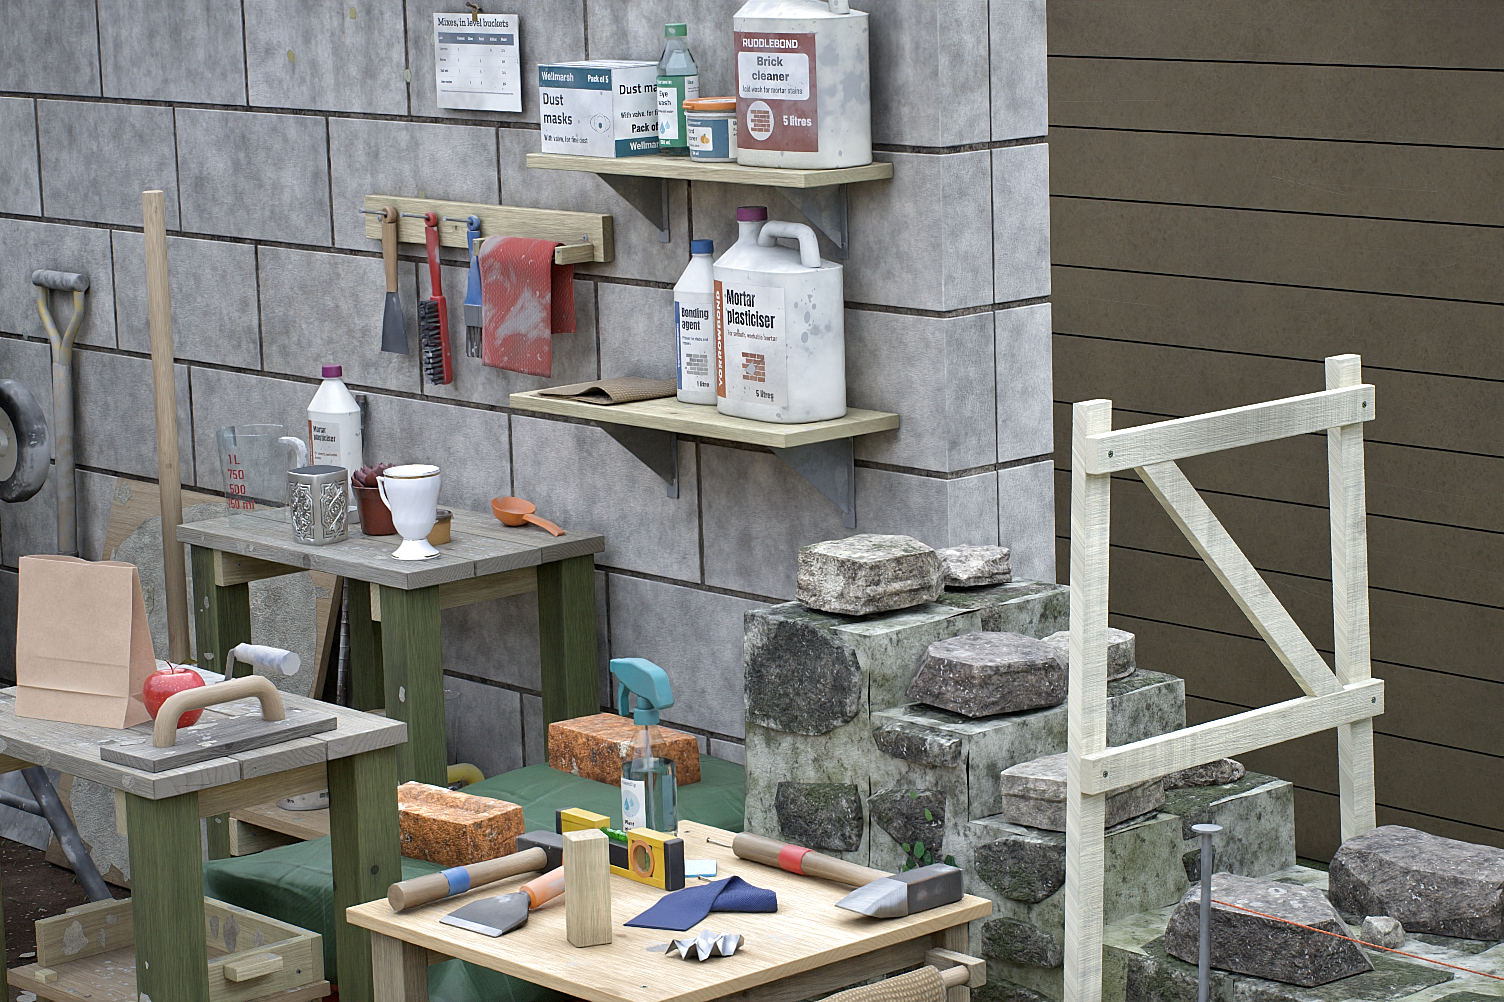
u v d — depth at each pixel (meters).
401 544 5.581
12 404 5.940
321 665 6.242
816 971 4.372
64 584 4.767
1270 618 4.601
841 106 5.105
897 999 4.310
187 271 6.525
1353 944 4.357
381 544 5.687
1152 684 4.903
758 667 4.930
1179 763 4.513
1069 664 4.421
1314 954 4.323
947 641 4.830
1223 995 4.392
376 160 6.072
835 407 5.207
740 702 5.588
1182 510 4.469
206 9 6.369
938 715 4.759
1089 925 4.465
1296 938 4.323
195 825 4.530
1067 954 4.469
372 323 6.144
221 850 5.951
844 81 5.104
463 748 6.121
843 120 5.110
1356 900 4.597
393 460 6.154
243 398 6.453
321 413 5.936
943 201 5.129
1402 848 4.598
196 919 4.546
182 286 6.543
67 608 4.767
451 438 6.028
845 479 5.335
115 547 6.727
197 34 6.400
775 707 4.915
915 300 5.190
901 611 4.924
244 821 5.919
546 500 5.866
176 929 4.528
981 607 4.920
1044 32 5.226
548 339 5.670
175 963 4.533
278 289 6.330
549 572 5.707
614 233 5.652
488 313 5.765
